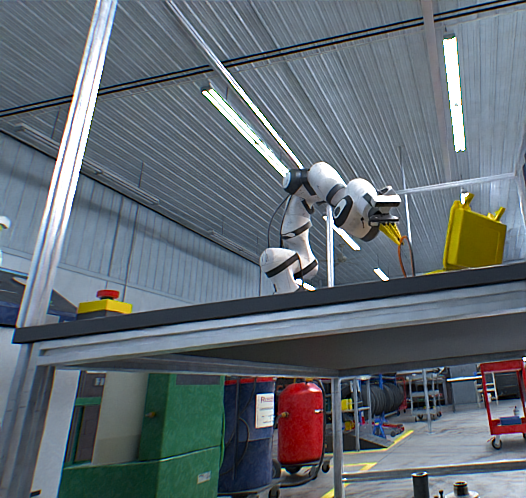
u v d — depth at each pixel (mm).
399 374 15173
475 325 1138
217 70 1645
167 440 1862
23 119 6154
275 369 1694
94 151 7039
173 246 9693
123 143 6907
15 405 736
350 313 704
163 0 1340
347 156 7927
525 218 2618
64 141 930
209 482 2090
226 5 4716
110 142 6829
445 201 10275
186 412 2006
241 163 7814
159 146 7076
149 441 1841
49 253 835
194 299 10130
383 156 8015
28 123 6233
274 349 1226
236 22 4936
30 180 6641
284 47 5202
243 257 12370
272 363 1653
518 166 2611
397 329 1069
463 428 6294
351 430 5387
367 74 5941
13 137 6313
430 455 4093
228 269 11792
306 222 1752
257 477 2682
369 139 7465
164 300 9145
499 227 1038
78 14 4651
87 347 761
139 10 4674
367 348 1448
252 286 12964
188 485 1946
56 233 863
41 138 5588
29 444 731
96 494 1801
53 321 824
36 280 809
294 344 1161
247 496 2952
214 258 11214
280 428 3625
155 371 1074
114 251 8015
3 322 1239
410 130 7322
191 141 7034
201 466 2051
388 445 5061
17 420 723
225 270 11638
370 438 5144
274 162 6733
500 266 671
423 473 2141
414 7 4970
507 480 2766
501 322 1129
